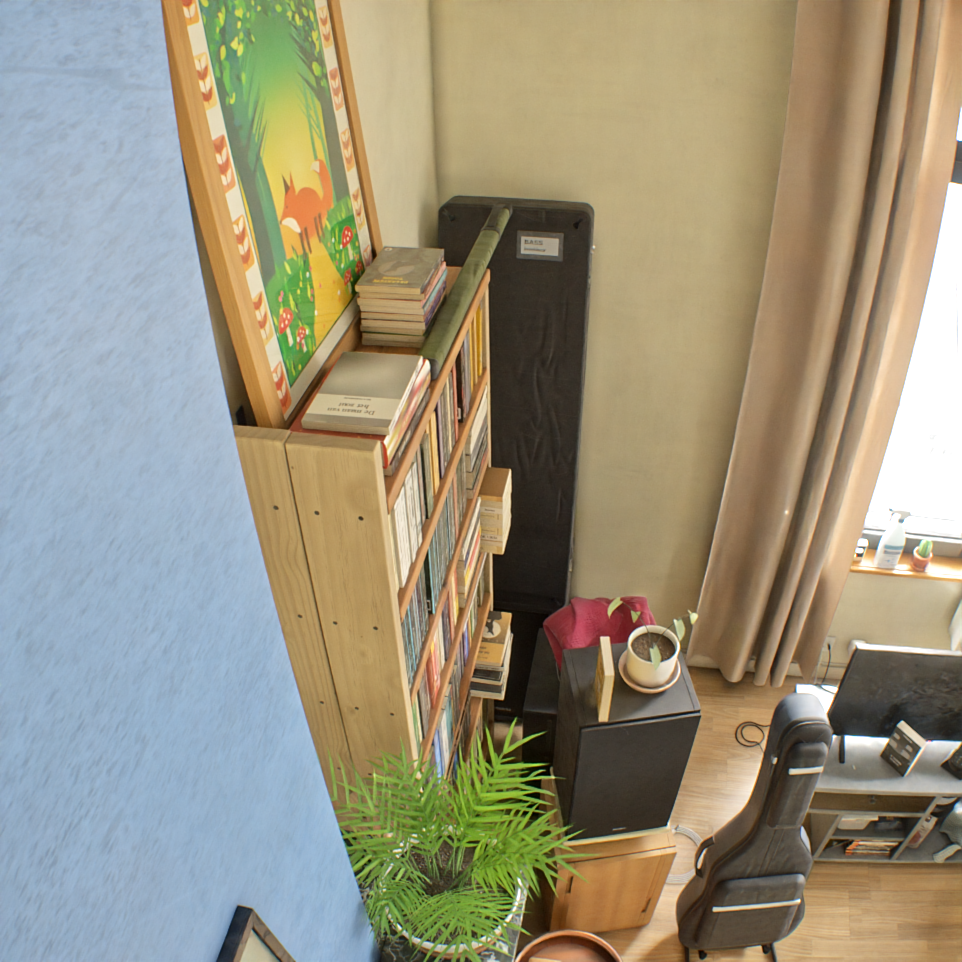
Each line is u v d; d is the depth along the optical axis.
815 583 2.740
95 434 0.469
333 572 1.241
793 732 1.876
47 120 0.375
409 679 1.444
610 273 2.405
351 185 1.461
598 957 2.044
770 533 2.660
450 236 2.174
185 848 0.617
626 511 2.934
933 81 1.807
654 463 2.787
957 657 2.109
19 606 0.409
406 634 1.389
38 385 0.409
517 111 2.157
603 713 1.800
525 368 2.319
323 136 1.326
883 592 2.929
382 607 1.267
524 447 2.439
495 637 2.246
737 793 2.861
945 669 2.145
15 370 0.389
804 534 2.621
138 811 0.543
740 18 1.871
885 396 2.365
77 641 0.466
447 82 2.139
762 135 2.055
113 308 0.470
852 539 2.654
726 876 2.138
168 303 0.533
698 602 3.134
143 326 0.507
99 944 0.485
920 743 2.197
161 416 0.544
